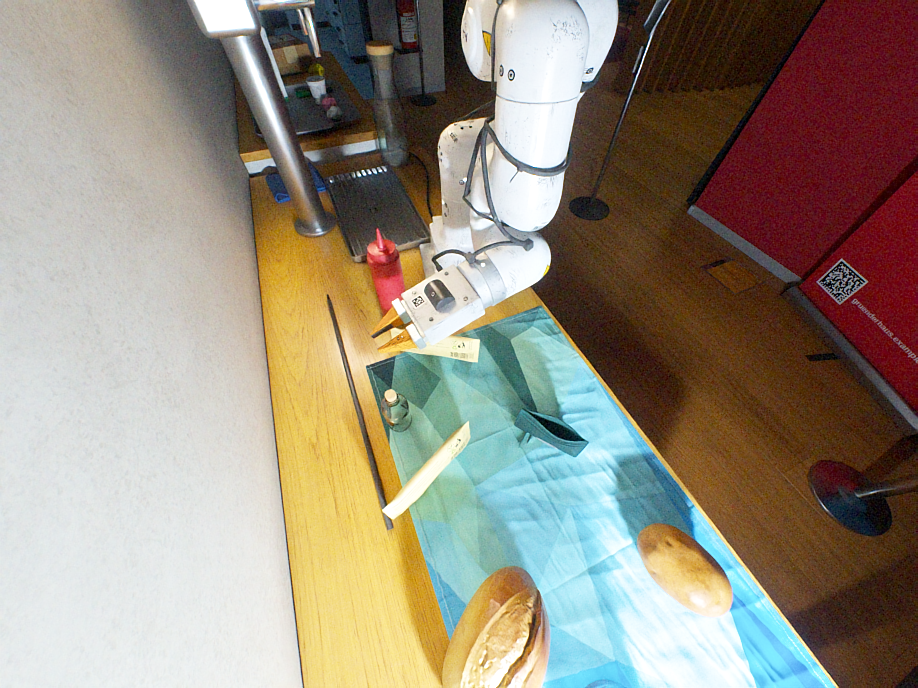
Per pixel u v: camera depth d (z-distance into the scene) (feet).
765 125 6.085
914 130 4.575
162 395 0.983
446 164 1.717
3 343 0.606
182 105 2.021
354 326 2.118
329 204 2.920
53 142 0.890
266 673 1.007
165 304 1.154
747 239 6.977
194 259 1.490
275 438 1.702
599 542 1.427
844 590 3.677
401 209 2.862
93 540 0.645
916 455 4.575
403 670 1.190
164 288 1.181
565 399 1.824
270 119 2.009
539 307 2.220
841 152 5.303
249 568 1.109
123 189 1.136
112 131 1.186
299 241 2.616
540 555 1.398
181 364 1.128
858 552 3.892
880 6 4.493
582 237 7.379
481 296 1.387
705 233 7.506
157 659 0.687
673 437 4.711
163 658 0.701
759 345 5.672
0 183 0.702
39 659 0.502
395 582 1.342
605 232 7.493
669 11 10.607
